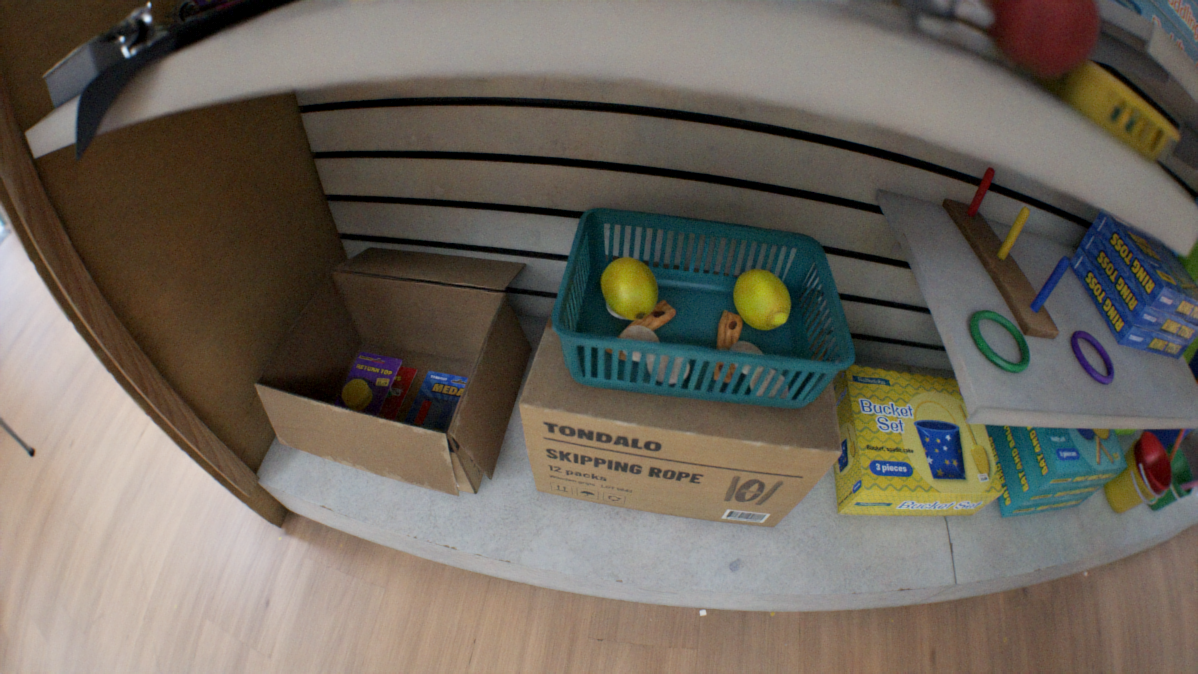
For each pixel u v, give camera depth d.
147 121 0.390
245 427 0.678
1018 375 0.404
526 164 0.751
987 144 0.141
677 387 0.541
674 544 0.681
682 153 0.698
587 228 0.644
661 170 0.738
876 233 0.729
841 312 0.521
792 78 0.146
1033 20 0.117
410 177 0.796
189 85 0.167
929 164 0.629
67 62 0.172
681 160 0.706
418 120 0.712
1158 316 0.382
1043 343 0.441
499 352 0.734
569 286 0.551
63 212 0.283
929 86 0.134
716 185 0.727
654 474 0.613
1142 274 0.390
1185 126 0.340
